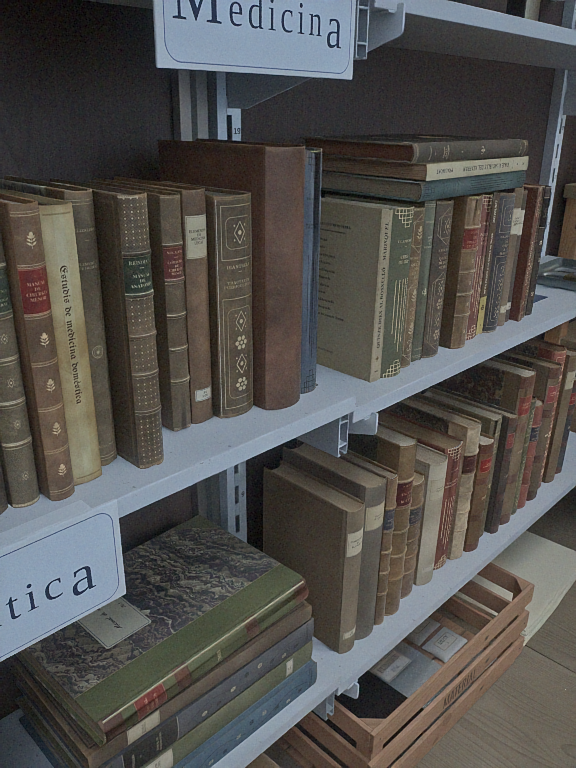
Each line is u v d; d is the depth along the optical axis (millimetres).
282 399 666
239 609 733
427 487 988
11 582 461
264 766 879
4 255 447
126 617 718
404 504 921
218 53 463
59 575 489
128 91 701
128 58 690
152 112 728
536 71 1300
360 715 1115
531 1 892
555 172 1431
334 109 928
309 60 525
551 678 1301
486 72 1175
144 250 491
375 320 759
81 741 614
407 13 608
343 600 886
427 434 1057
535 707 1236
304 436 752
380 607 963
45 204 484
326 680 848
